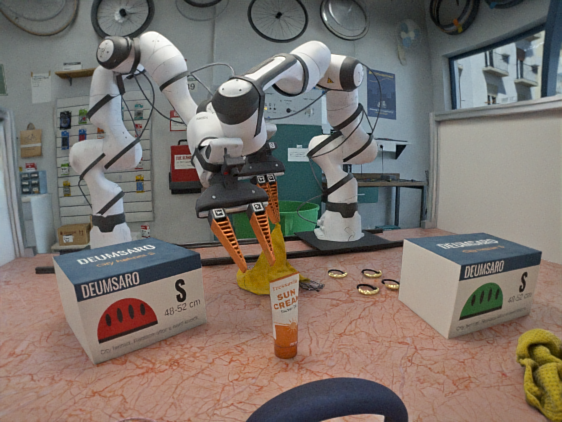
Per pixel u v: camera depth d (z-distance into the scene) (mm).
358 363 466
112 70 807
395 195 3780
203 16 2779
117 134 882
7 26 2235
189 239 3140
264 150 781
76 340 481
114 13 2415
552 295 617
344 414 208
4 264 857
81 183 2687
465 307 500
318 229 1320
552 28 1421
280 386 415
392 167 3704
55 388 348
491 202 1135
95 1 2335
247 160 795
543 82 1495
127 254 560
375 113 3521
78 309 400
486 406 323
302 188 2864
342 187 1130
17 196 919
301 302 706
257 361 479
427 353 472
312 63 748
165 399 369
